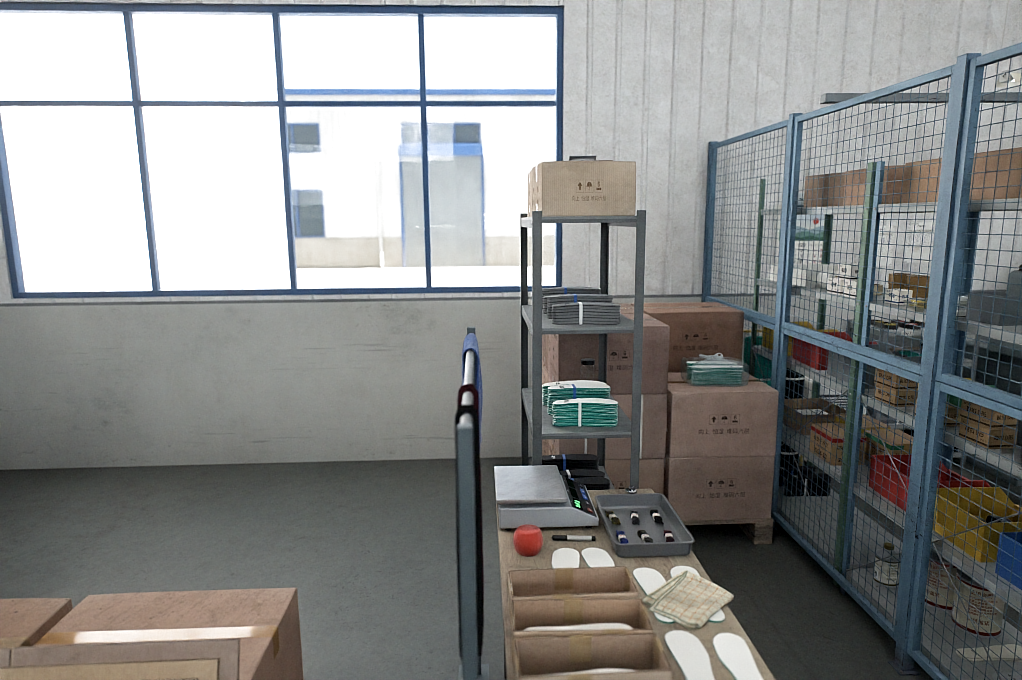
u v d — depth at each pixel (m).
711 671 1.497
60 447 4.838
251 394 4.832
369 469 4.777
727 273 4.405
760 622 2.930
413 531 3.815
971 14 4.610
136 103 4.495
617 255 4.792
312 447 4.922
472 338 2.200
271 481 4.573
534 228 2.419
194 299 4.695
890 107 4.695
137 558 3.541
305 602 3.114
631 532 2.165
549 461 3.148
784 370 3.611
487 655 2.722
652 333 3.406
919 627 2.534
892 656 2.700
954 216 2.284
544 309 2.872
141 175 4.577
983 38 4.642
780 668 2.631
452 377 4.877
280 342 4.775
